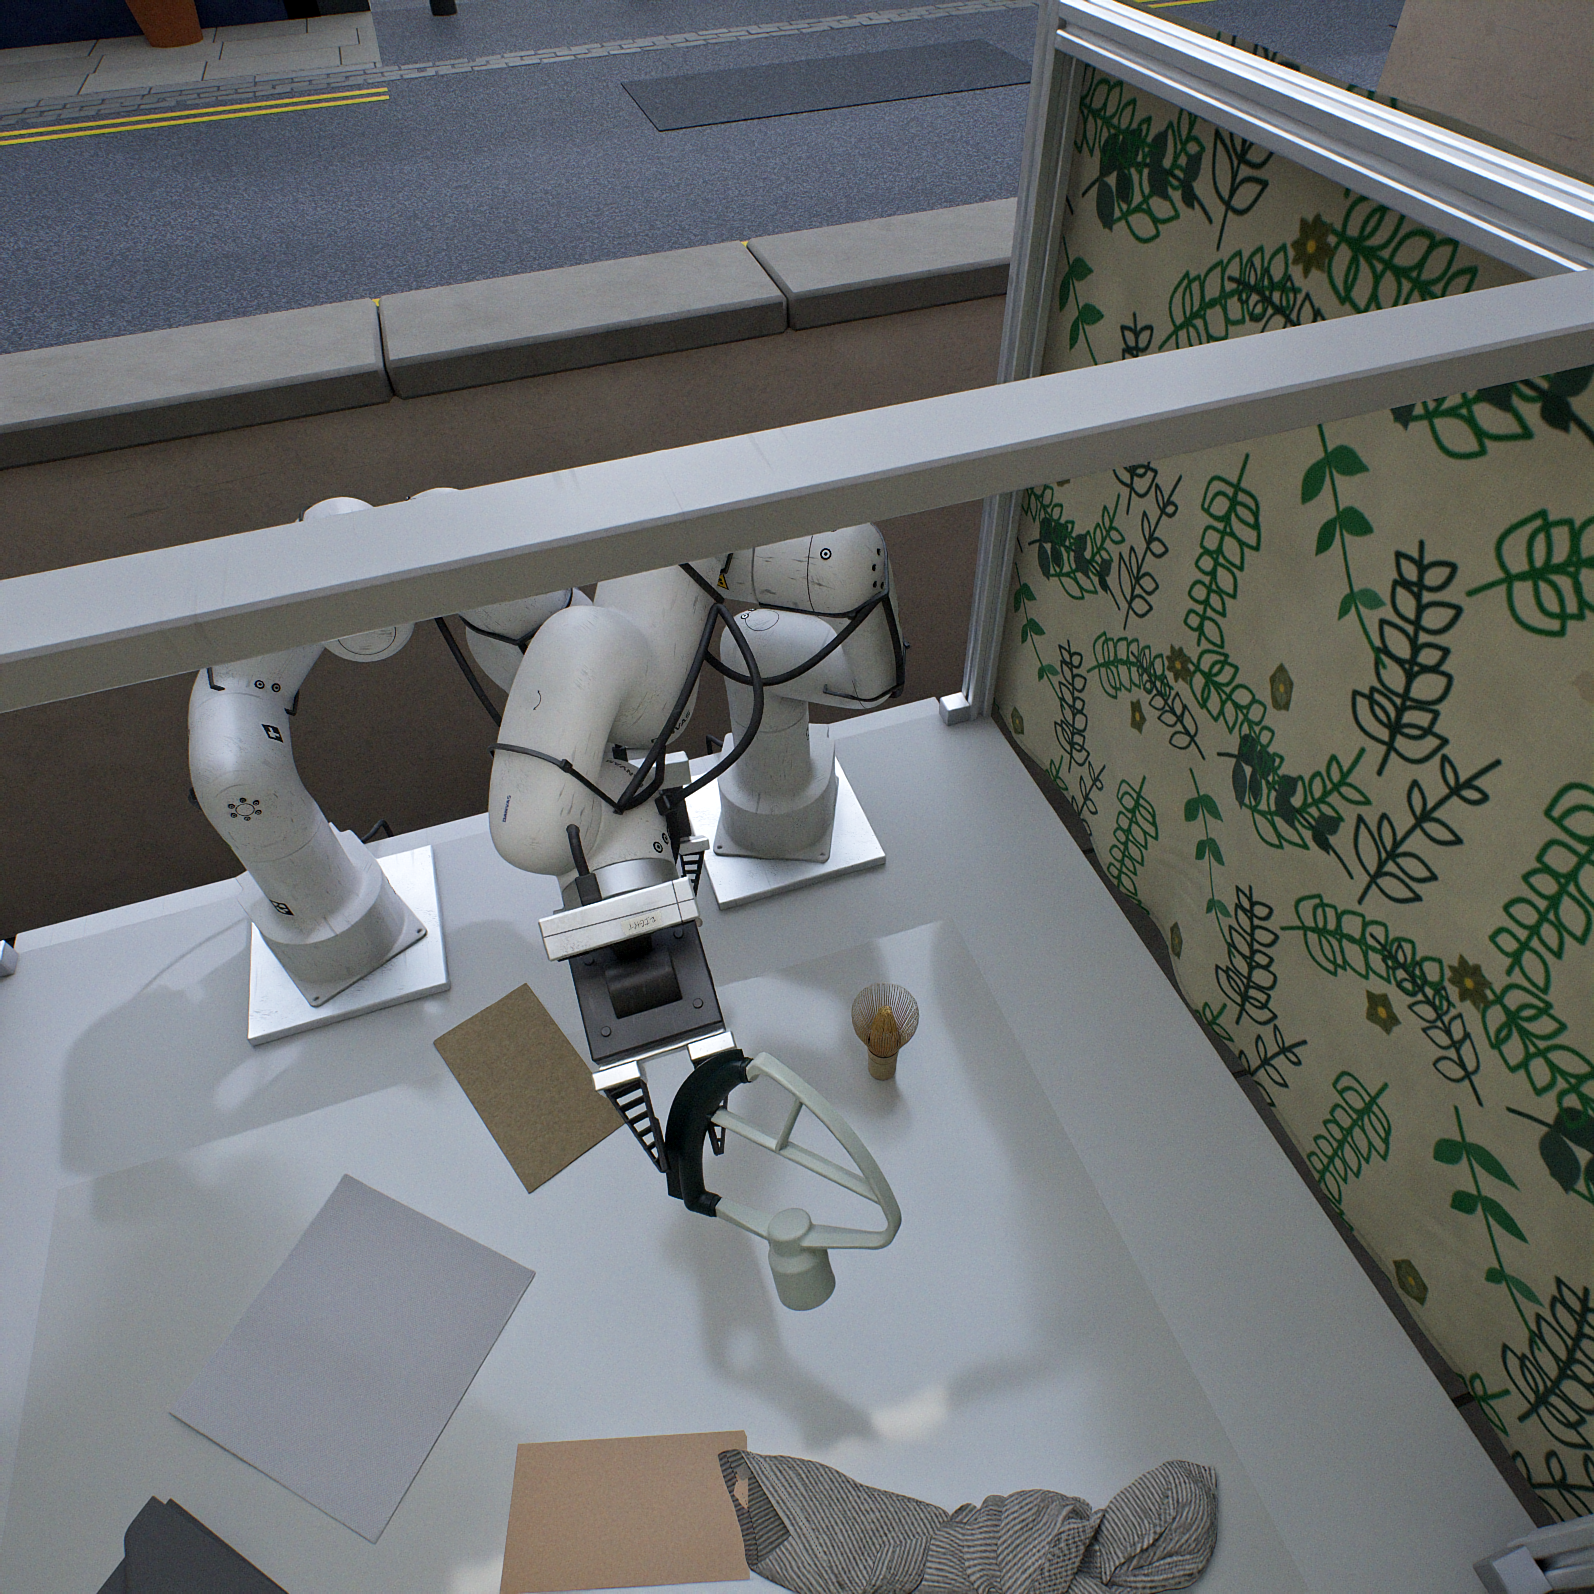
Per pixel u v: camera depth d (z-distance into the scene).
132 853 1.917
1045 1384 0.781
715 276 1.601
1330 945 0.789
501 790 0.627
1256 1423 0.761
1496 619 0.576
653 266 1.635
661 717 0.669
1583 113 1.533
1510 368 0.331
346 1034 1.001
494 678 0.920
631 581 0.660
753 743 1.017
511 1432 0.769
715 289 1.568
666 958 0.623
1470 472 0.559
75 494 1.446
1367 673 0.668
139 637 0.245
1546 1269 0.662
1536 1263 0.668
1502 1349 0.723
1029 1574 0.685
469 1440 0.767
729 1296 0.829
